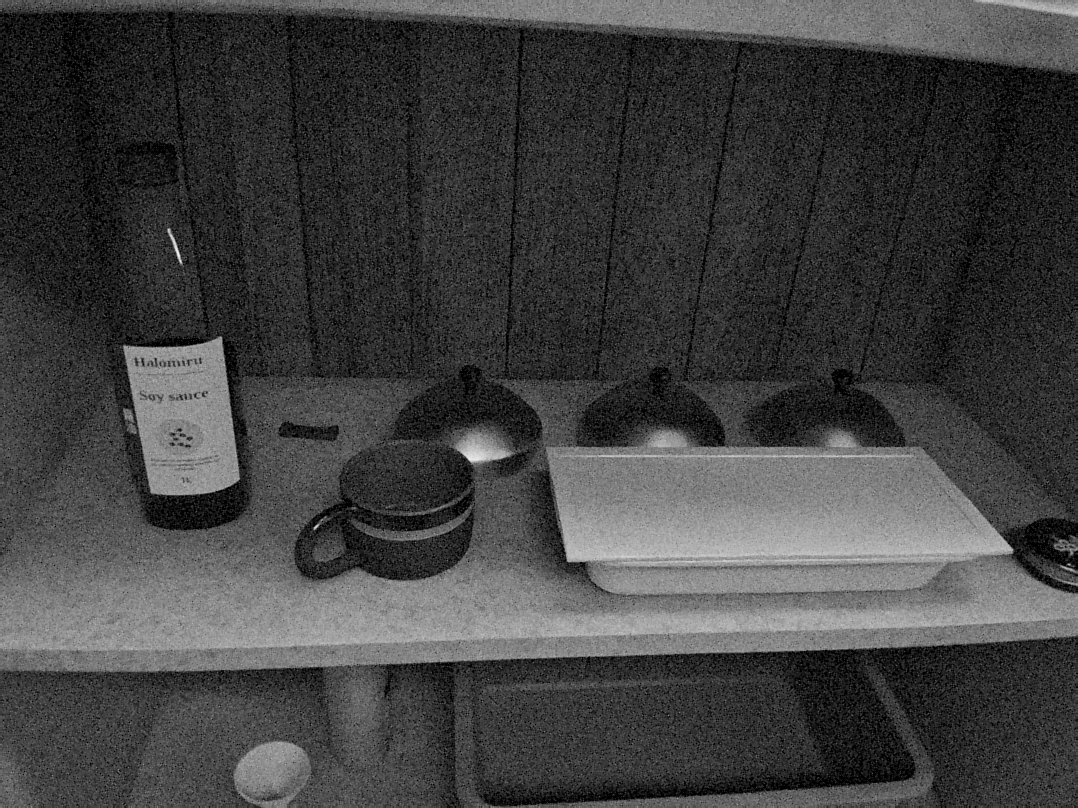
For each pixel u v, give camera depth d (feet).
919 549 1.909
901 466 2.221
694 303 2.855
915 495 2.106
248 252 2.609
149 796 2.825
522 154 2.554
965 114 2.642
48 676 2.211
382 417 2.634
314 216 2.577
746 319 2.905
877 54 2.526
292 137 2.462
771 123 2.593
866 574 2.004
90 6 1.100
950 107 2.627
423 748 3.083
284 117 2.433
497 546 2.121
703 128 2.577
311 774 2.958
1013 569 2.182
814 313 2.923
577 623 1.906
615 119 2.535
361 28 2.343
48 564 1.956
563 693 3.327
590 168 2.597
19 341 2.068
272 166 2.494
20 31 1.995
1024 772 2.567
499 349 2.857
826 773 3.083
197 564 1.996
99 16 2.247
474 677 3.221
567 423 2.677
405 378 2.870
